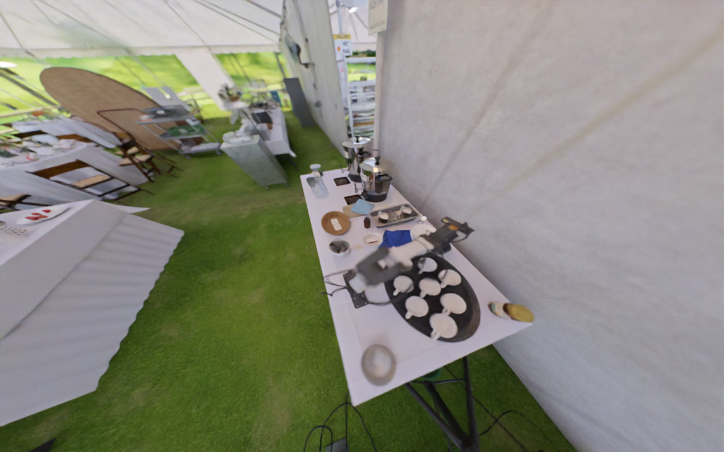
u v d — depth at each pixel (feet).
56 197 6.702
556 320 1.853
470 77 1.675
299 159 10.559
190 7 14.522
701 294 0.983
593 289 1.449
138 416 2.786
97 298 3.461
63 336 2.946
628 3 0.847
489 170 1.899
